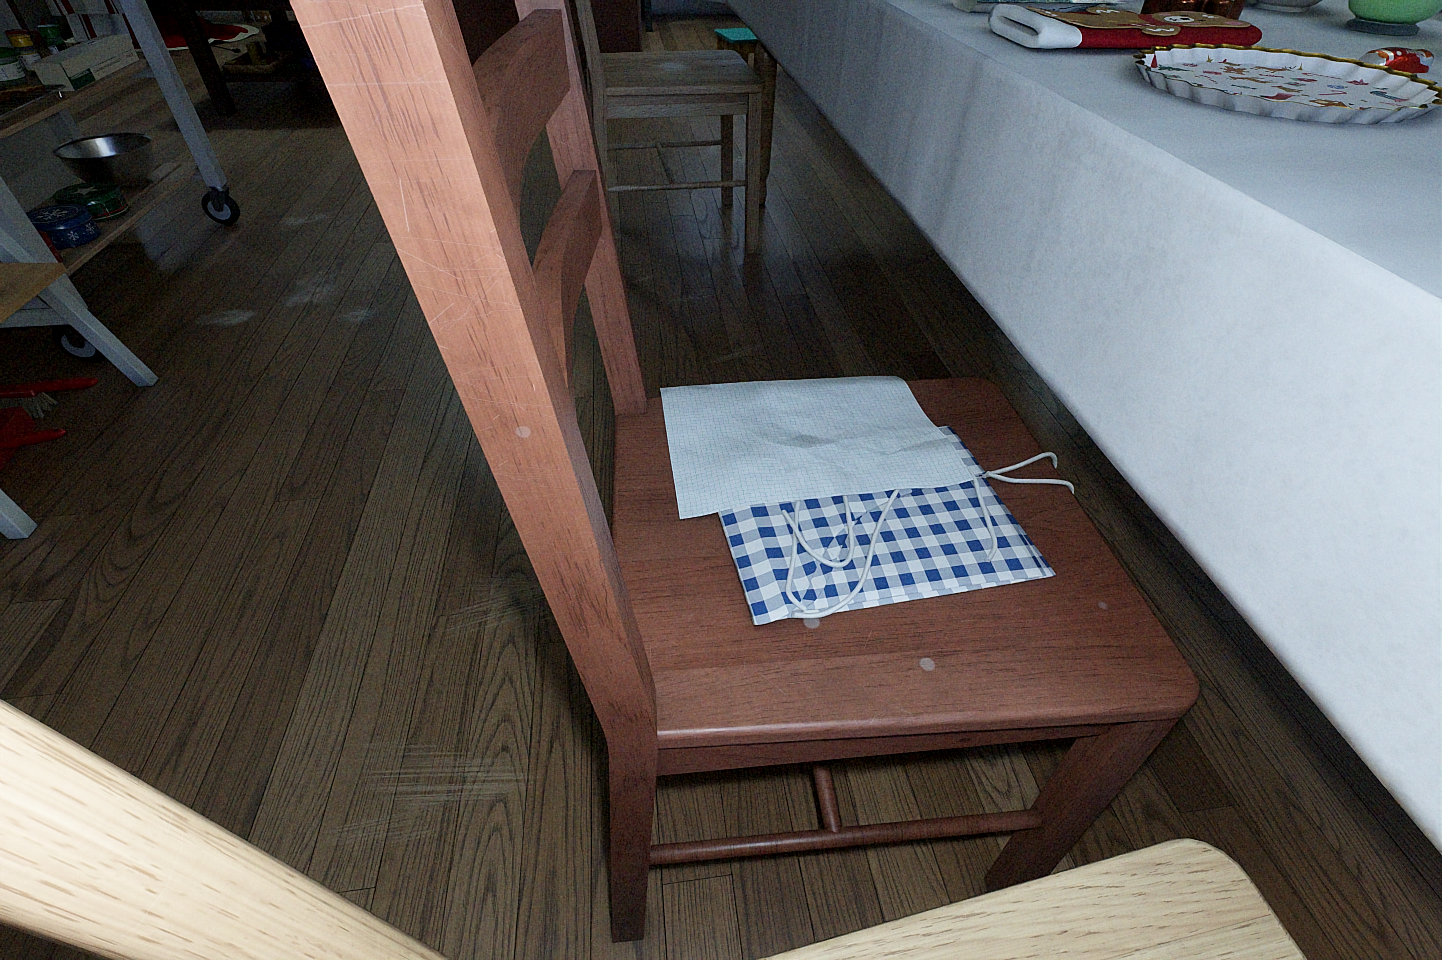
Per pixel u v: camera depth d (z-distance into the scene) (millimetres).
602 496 1302
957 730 495
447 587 1137
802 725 481
